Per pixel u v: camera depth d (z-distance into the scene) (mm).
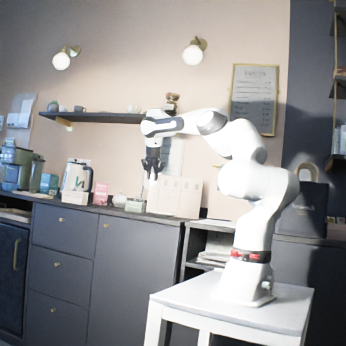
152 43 2102
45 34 2409
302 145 1737
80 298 1537
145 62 2102
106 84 2174
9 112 2430
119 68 2157
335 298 1198
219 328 763
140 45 2128
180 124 1379
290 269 1267
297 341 680
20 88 2422
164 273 1423
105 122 2122
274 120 1797
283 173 972
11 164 2040
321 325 1201
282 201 956
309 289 1082
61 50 2138
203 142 1929
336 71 1465
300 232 1314
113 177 2083
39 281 1621
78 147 2188
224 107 1912
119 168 2076
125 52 2157
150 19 2129
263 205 953
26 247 1670
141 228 1477
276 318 757
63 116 2072
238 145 1076
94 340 1493
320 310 1210
